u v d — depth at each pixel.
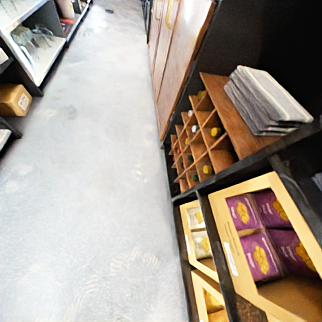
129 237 0.683
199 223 0.667
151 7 1.625
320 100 0.533
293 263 0.364
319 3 0.360
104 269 0.600
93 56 1.485
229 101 0.427
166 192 0.852
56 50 1.226
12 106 0.832
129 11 2.588
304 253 0.343
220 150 0.446
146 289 0.596
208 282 0.471
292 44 0.446
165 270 0.646
